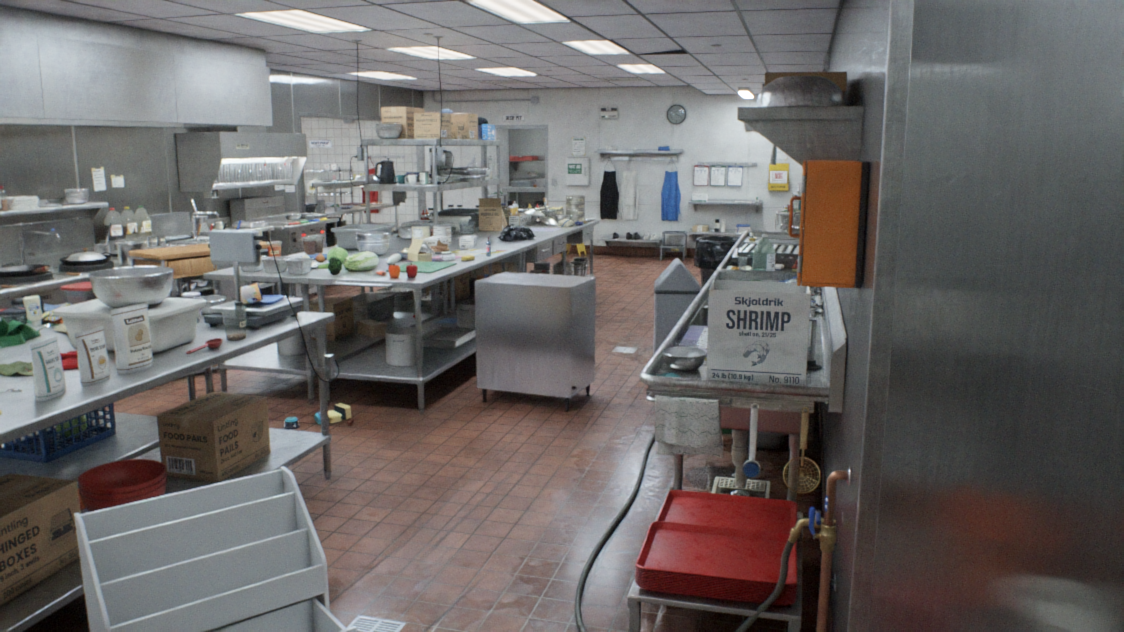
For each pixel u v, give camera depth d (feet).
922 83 6.424
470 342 22.615
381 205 43.952
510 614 10.939
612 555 12.545
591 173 47.324
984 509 6.879
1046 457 6.681
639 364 23.665
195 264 22.005
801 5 16.838
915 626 7.202
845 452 9.385
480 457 16.546
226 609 8.209
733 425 12.654
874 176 7.375
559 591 11.516
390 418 18.928
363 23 22.511
